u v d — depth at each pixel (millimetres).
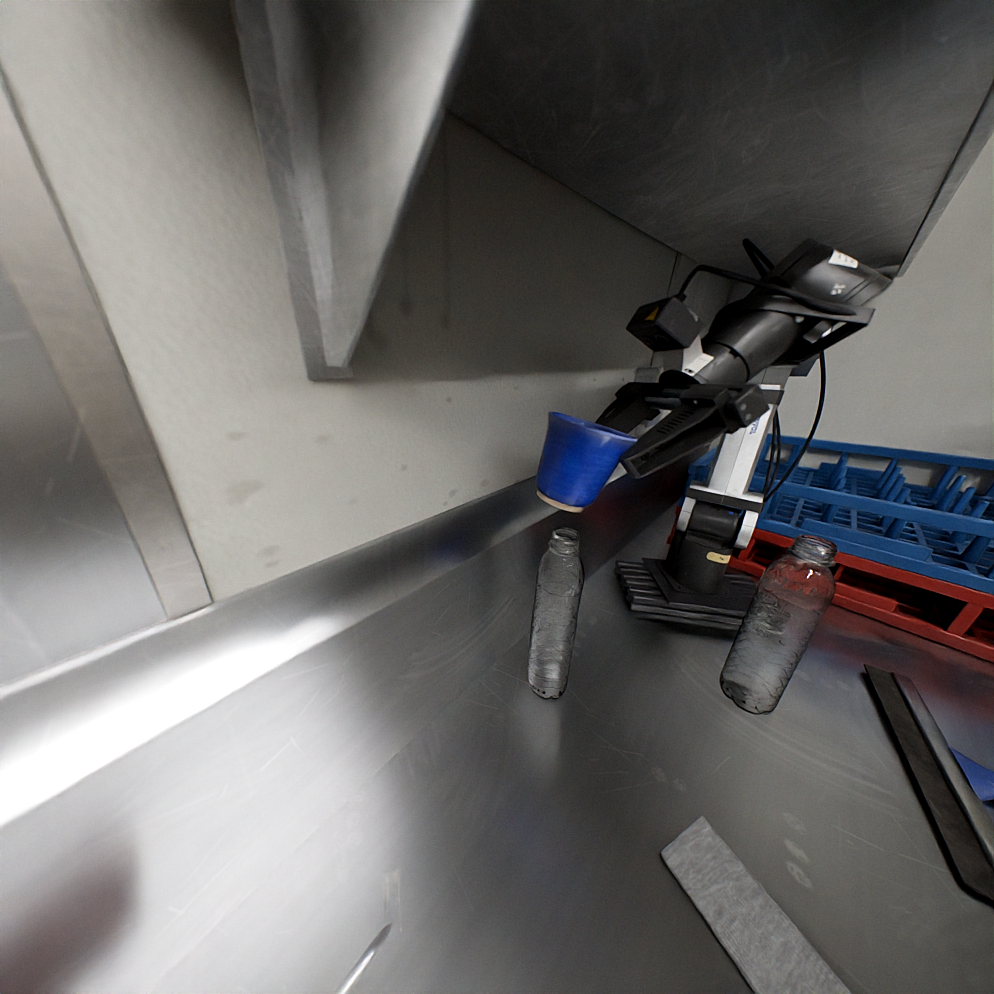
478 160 292
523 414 440
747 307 294
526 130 280
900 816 341
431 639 357
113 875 209
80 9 151
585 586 632
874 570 560
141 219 175
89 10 153
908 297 778
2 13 141
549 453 310
